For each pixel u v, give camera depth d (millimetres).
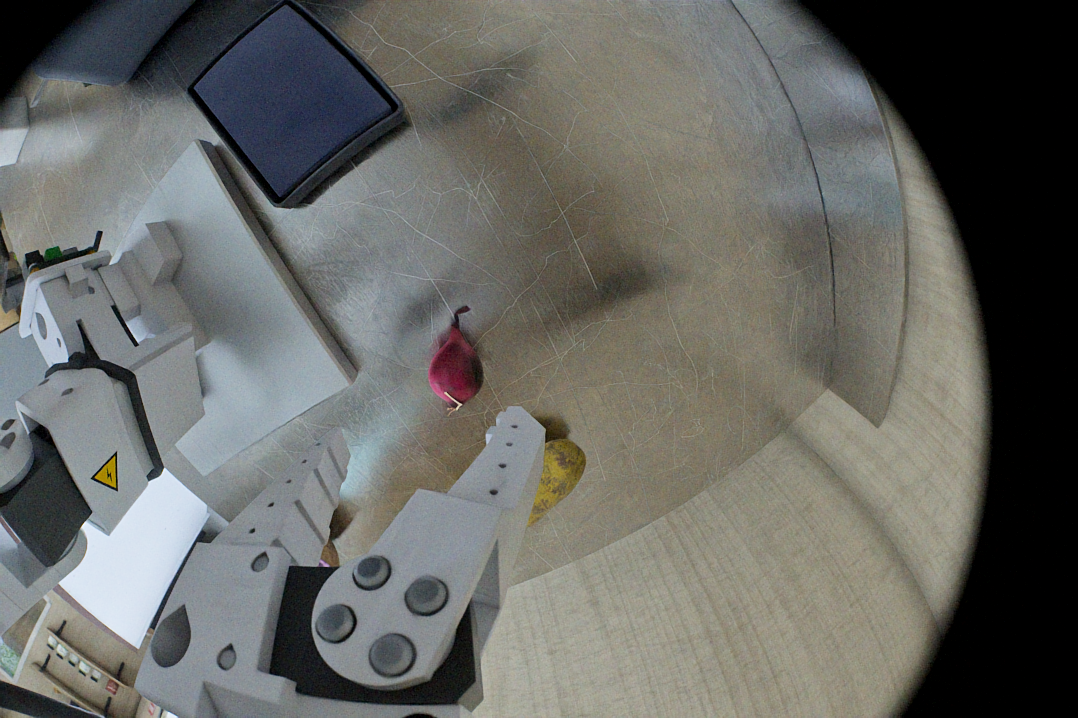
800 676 98
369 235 131
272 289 128
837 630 93
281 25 53
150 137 79
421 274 142
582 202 120
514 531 66
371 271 141
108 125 60
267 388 157
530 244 133
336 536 254
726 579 244
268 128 87
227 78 66
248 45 57
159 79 56
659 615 275
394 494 222
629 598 318
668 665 223
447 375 142
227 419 168
